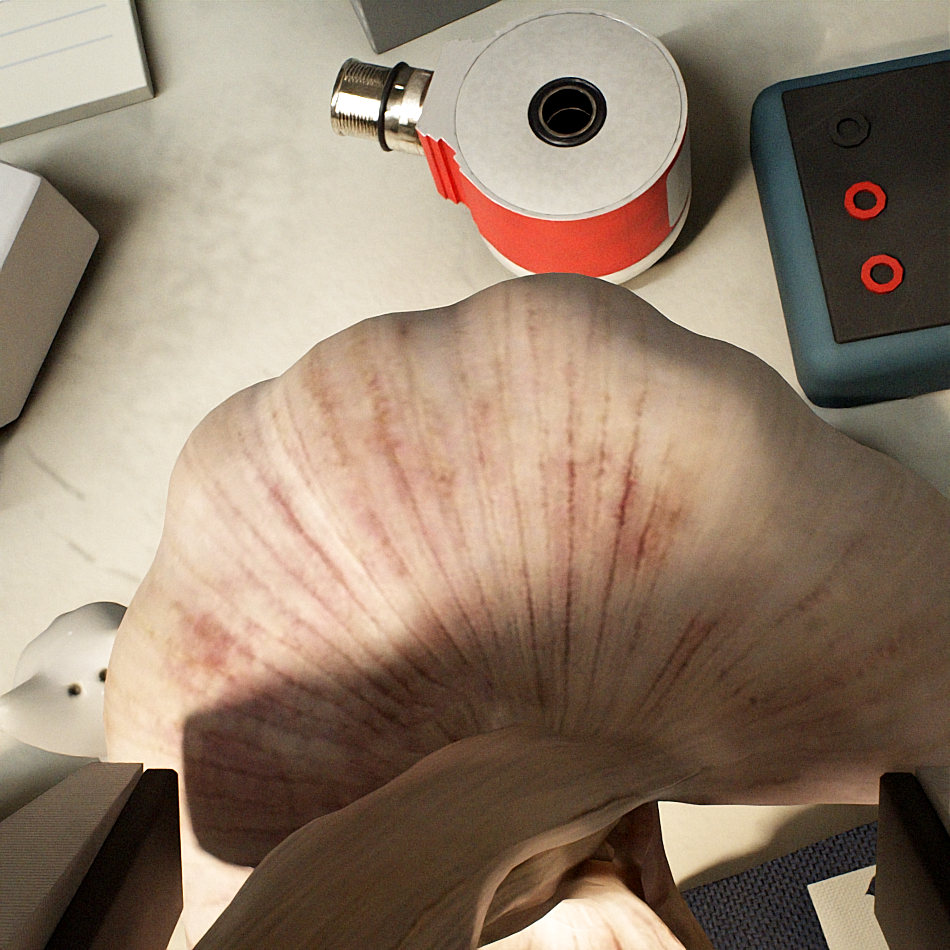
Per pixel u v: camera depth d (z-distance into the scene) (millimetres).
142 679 111
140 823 94
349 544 104
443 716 103
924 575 106
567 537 103
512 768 90
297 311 499
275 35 527
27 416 500
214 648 107
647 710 101
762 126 464
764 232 488
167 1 536
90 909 84
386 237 503
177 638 109
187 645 108
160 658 110
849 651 102
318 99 519
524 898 95
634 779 95
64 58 525
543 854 95
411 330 112
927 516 110
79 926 83
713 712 101
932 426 465
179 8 535
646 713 101
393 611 102
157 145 521
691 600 102
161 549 117
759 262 486
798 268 449
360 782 104
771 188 459
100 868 89
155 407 496
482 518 104
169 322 503
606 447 106
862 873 374
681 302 485
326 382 110
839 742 101
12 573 486
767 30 507
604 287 116
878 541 106
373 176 509
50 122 524
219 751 106
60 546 487
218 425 117
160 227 513
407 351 110
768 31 507
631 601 102
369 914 77
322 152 513
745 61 505
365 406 107
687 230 491
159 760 109
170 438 492
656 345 112
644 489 104
